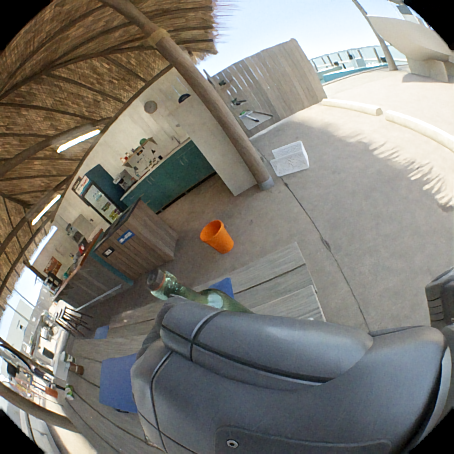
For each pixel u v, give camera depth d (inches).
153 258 88.05
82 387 19.70
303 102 129.61
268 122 143.87
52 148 101.76
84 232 168.00
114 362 18.51
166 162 127.91
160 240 86.49
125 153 131.96
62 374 60.90
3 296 76.24
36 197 131.29
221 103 58.95
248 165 77.15
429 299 5.10
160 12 33.94
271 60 104.49
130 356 17.93
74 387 20.68
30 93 37.82
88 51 46.08
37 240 159.13
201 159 128.84
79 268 73.77
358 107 80.79
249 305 30.09
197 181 140.36
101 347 26.04
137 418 11.75
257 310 16.24
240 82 119.28
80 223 166.62
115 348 23.59
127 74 91.64
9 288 91.55
